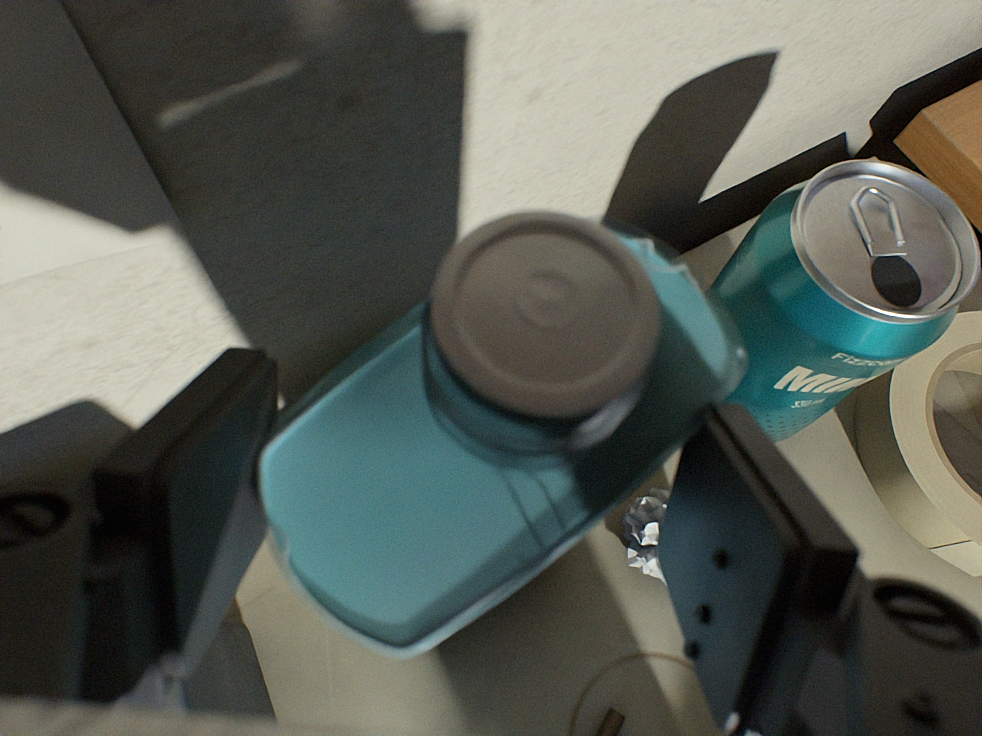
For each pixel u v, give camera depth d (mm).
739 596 81
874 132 403
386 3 143
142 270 172
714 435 94
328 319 244
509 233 73
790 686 71
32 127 123
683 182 312
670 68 223
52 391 194
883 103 367
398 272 242
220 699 179
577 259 72
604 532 267
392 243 224
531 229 74
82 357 189
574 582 259
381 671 242
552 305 69
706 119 269
